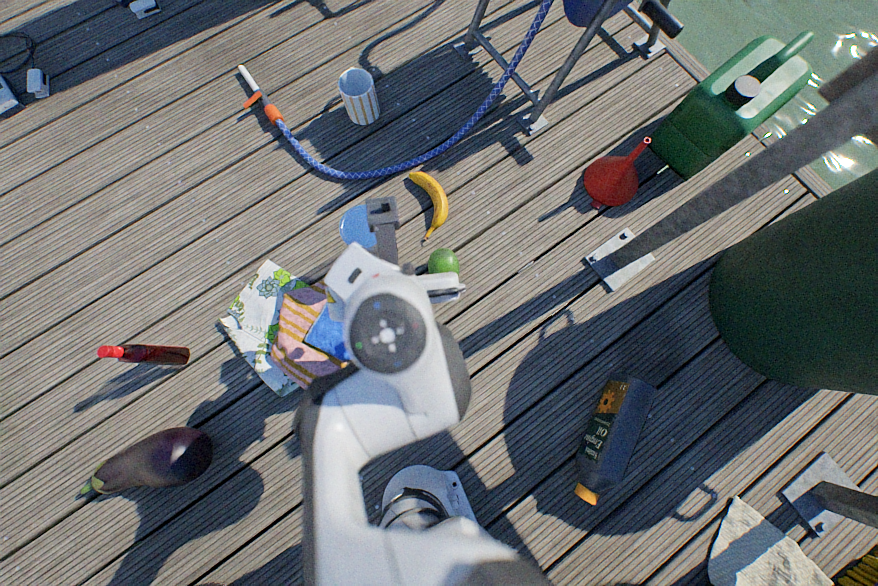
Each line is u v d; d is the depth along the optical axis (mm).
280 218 843
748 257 705
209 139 890
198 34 962
